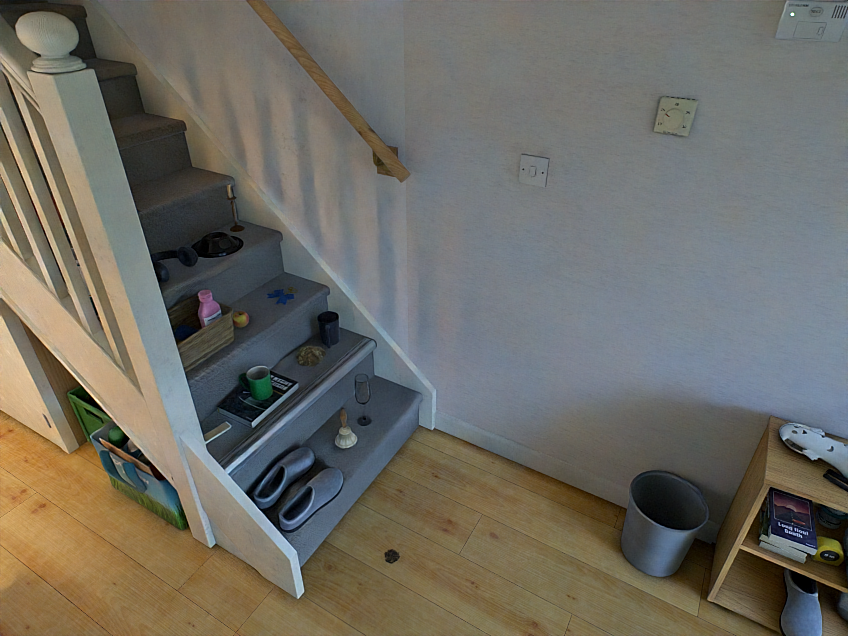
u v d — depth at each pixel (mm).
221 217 2322
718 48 1297
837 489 1417
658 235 1566
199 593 1809
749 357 1600
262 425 1893
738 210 1435
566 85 1502
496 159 1705
